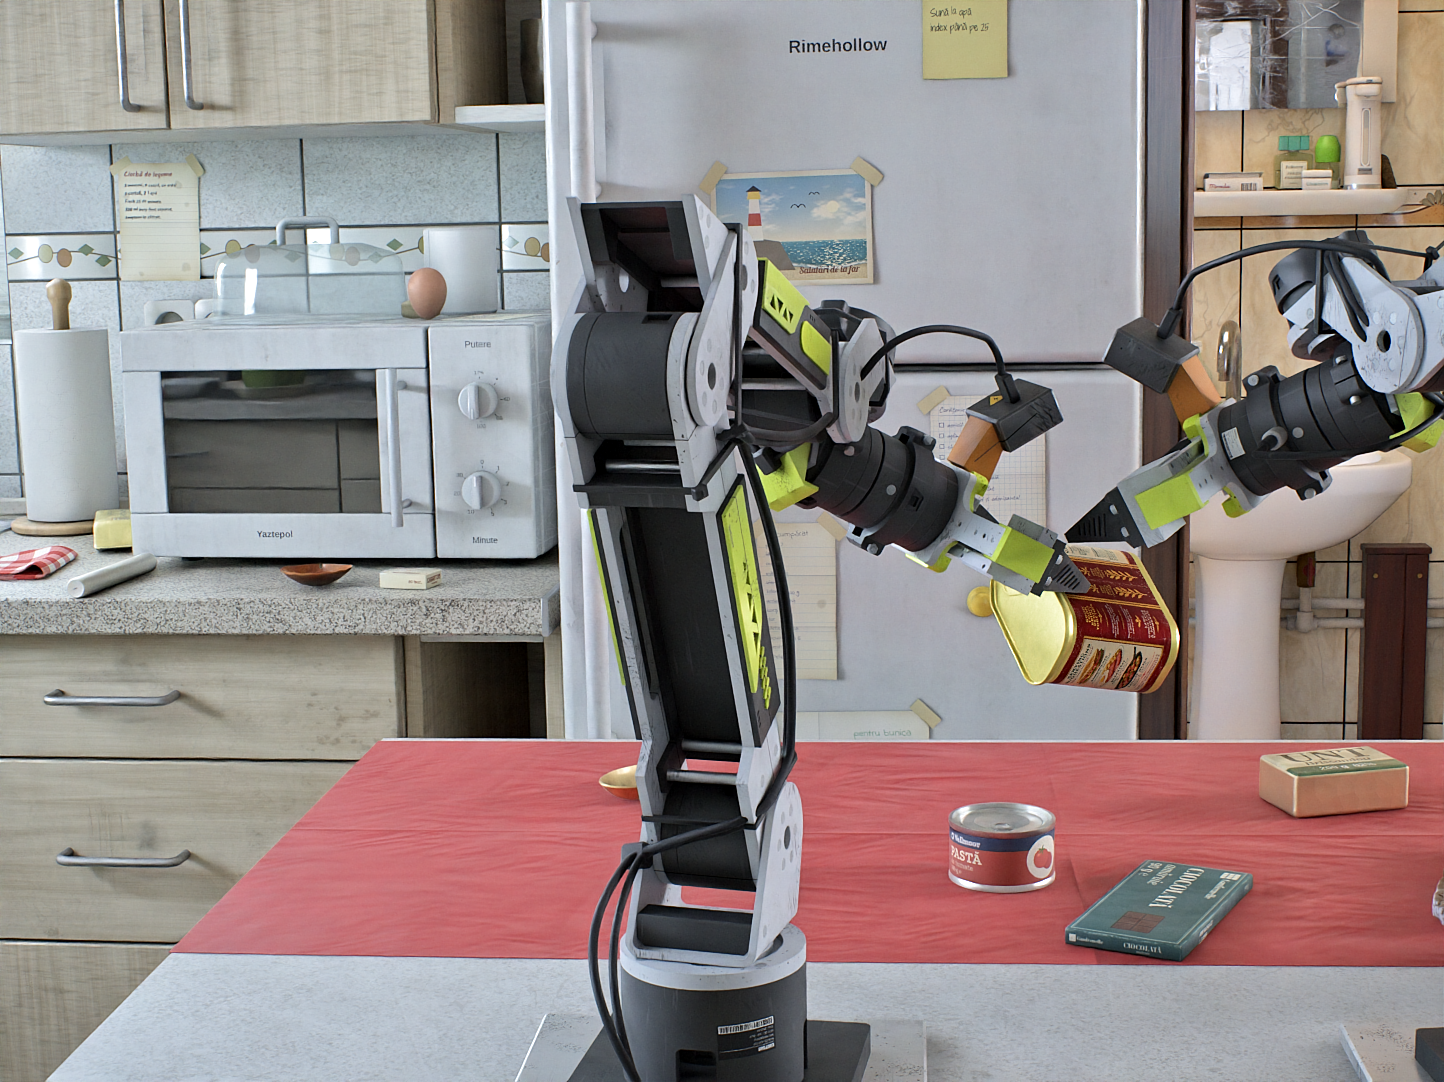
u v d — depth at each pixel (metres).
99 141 2.521
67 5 2.280
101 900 2.180
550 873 1.463
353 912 1.388
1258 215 3.628
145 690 2.138
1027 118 1.886
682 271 1.004
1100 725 1.965
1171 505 1.139
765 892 1.019
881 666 1.979
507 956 1.300
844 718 1.989
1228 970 1.251
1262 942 1.295
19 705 2.156
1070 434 1.926
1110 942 1.282
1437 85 3.639
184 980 1.270
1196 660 3.689
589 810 1.616
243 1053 1.156
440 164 2.584
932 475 1.219
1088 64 1.873
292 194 2.609
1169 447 2.527
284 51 2.262
